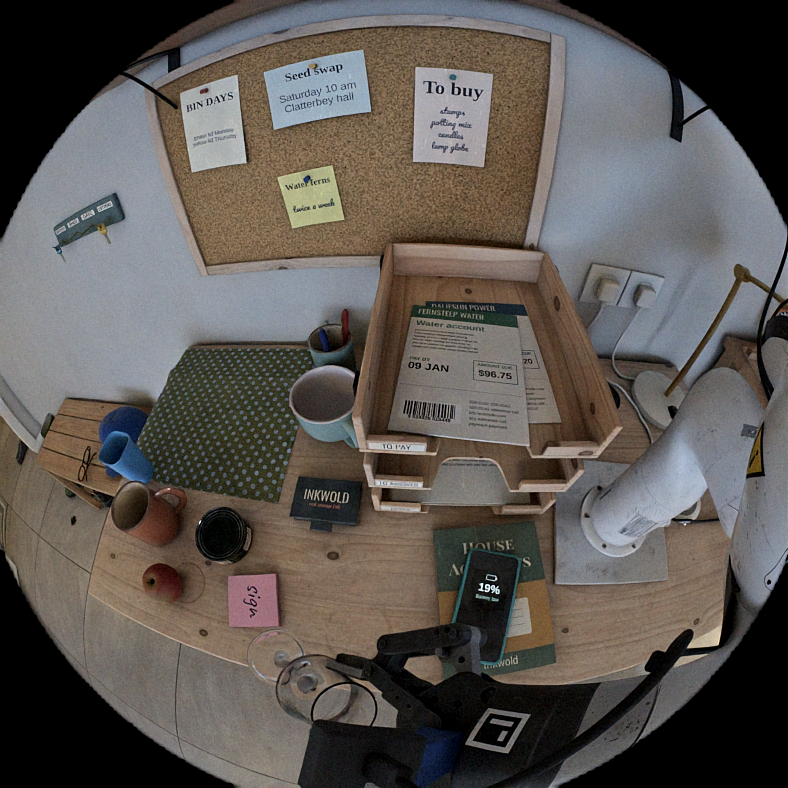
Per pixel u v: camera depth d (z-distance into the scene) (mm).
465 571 407
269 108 351
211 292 634
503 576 399
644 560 400
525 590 393
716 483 216
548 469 413
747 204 314
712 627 294
